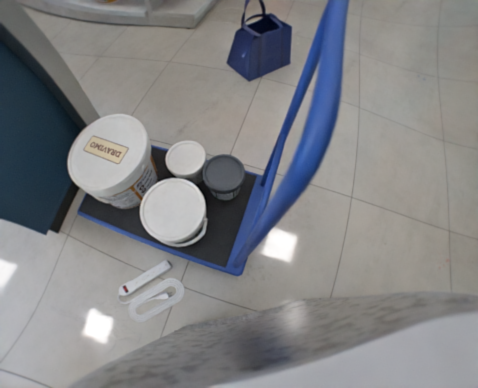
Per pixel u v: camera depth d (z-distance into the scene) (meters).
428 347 0.182
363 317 0.288
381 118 1.337
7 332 0.933
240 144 1.264
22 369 0.883
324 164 1.218
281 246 1.076
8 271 1.032
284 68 1.481
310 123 0.198
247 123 1.312
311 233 1.093
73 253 1.068
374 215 1.115
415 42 1.646
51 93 0.818
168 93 1.409
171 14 1.583
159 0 1.617
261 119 1.322
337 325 0.297
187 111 1.351
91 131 0.832
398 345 0.183
